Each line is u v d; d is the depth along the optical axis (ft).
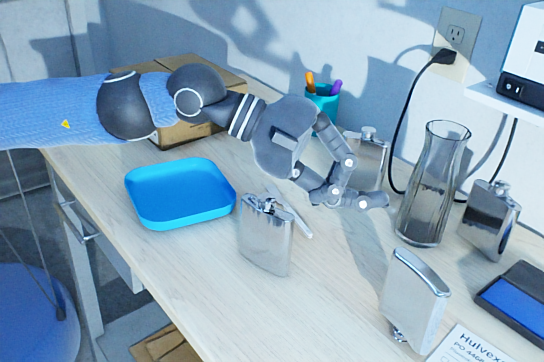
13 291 5.011
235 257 2.449
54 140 2.068
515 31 1.776
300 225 2.664
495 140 2.873
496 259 2.533
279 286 2.303
